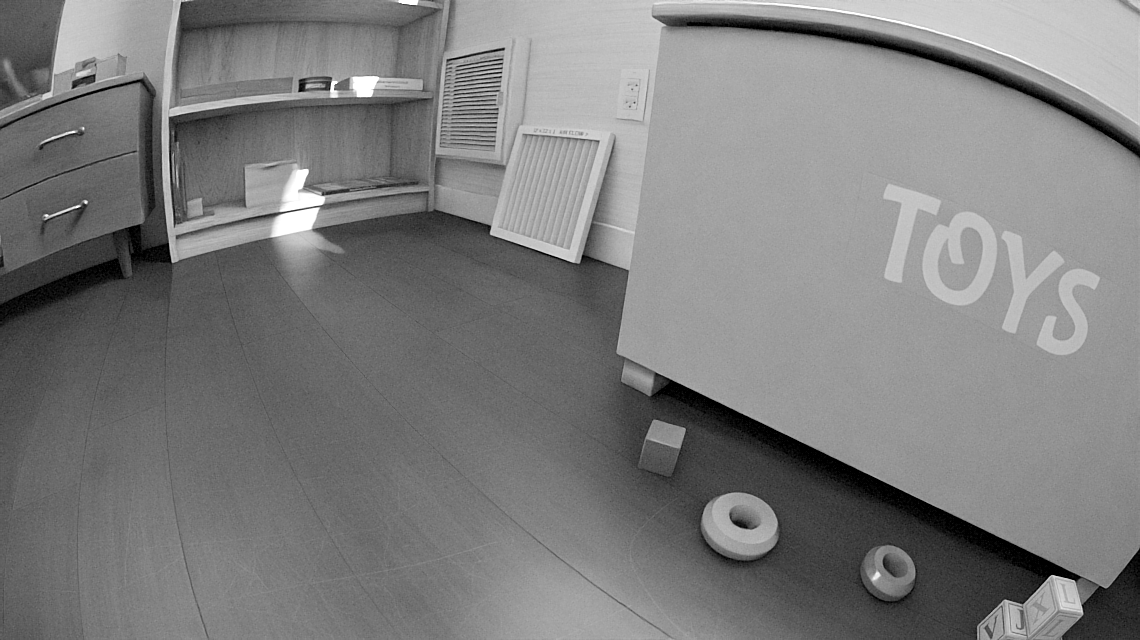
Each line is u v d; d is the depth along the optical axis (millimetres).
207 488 265
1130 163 96
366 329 569
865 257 295
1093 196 135
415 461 358
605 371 539
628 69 796
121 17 454
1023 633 137
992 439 239
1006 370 225
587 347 593
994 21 308
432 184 1319
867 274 297
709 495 358
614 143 882
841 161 285
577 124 930
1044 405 200
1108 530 135
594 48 835
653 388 492
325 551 253
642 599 259
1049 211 171
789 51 280
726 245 378
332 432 371
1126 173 102
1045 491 199
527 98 1005
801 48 272
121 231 595
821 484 373
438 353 534
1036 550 201
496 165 1146
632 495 353
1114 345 141
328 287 693
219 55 799
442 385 471
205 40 734
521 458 382
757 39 294
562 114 949
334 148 1269
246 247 890
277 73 986
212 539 225
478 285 764
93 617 108
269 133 1062
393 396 440
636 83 794
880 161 263
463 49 1028
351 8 929
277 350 485
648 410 472
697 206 386
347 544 264
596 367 546
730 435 441
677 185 393
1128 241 116
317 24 1000
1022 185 184
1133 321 122
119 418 291
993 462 240
